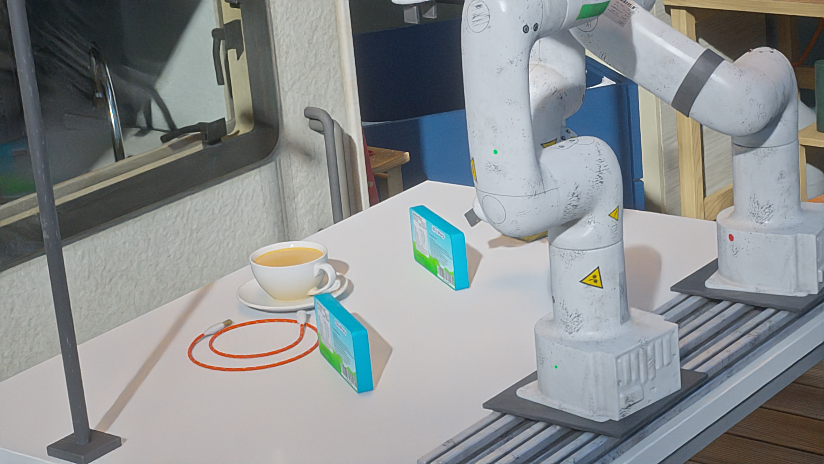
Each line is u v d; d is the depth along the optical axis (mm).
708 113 2369
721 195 5377
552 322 2241
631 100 3918
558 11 2059
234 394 2434
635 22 2373
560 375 2205
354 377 2401
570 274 2184
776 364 2405
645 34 2370
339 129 3205
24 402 2469
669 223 2875
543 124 2517
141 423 2377
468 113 2088
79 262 2904
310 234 3269
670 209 5314
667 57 2365
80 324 2922
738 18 5439
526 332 2536
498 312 2609
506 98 2045
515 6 2024
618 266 2191
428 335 2556
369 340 2558
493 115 2057
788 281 2471
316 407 2375
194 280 3085
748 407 2385
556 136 2529
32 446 2343
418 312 2635
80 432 2301
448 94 4604
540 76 2516
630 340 2185
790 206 2486
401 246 2885
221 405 2406
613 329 2203
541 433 2178
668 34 2367
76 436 2304
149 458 2283
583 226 2170
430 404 2354
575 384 2192
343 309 2448
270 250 2735
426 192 3110
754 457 4222
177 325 2669
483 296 2668
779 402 4466
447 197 3078
